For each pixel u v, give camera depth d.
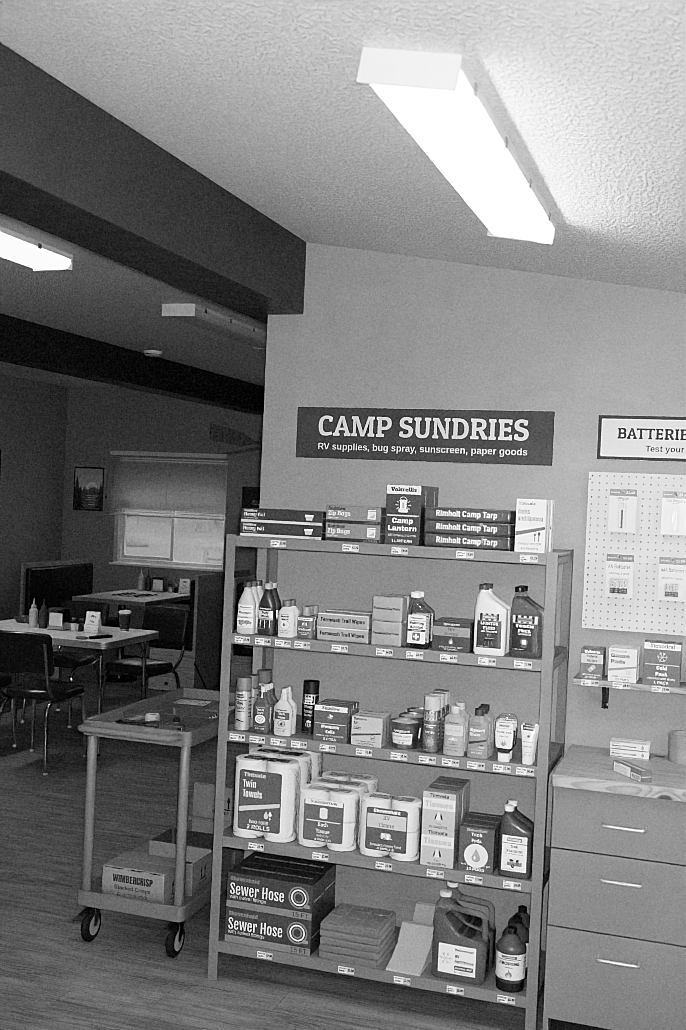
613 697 4.051
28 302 6.198
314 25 2.068
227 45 2.271
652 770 3.733
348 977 4.145
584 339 4.087
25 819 5.911
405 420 4.289
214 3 2.054
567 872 3.634
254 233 3.940
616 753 3.910
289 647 3.990
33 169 2.686
